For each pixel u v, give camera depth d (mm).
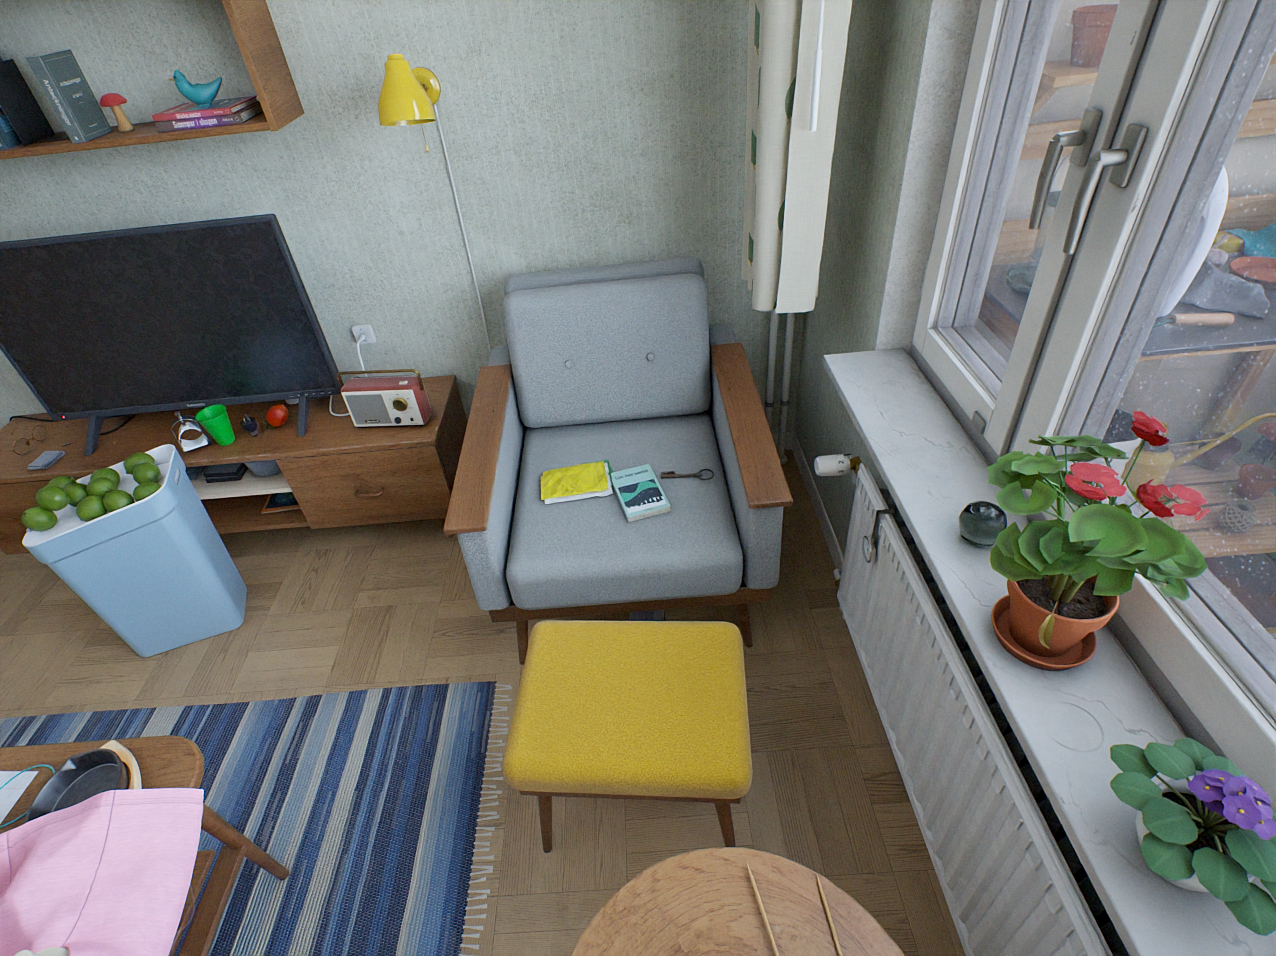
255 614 2090
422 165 1844
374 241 1971
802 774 1550
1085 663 888
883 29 1347
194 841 1089
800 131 1307
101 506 1703
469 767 1634
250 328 1916
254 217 1724
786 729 1638
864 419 1345
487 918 1382
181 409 2217
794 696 1704
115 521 1697
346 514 2123
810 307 1537
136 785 1099
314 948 1365
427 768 1642
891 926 1306
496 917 1382
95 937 948
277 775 1664
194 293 1847
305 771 1665
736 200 1921
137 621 1906
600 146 1824
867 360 1514
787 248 1451
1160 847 634
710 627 1420
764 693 1718
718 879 877
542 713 1299
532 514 1695
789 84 1276
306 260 2002
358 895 1434
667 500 1662
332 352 2194
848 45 1550
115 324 1899
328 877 1468
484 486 1540
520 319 1806
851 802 1492
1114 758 707
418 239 1970
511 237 1973
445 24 1644
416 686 1828
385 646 1947
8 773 1177
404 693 1814
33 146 1638
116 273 1808
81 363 1973
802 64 1237
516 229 1959
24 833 1035
